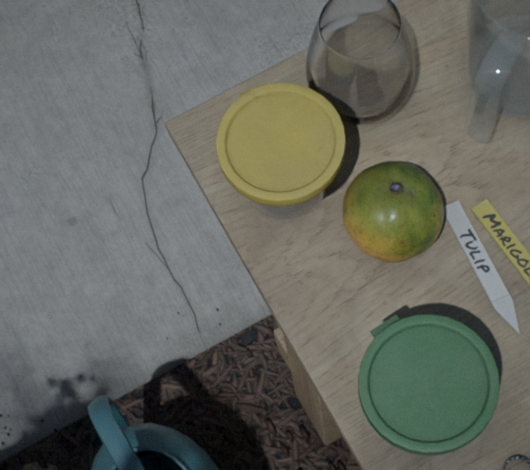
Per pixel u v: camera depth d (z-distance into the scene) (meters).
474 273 0.949
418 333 0.860
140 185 1.913
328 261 0.962
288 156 0.919
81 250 1.880
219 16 2.017
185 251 1.866
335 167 0.910
